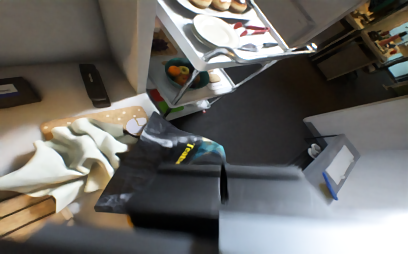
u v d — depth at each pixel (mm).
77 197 270
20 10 222
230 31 439
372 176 1225
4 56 280
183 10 426
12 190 215
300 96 2181
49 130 291
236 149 1368
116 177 271
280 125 1757
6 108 279
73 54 336
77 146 257
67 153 273
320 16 1359
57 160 242
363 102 3229
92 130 272
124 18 203
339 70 2577
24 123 283
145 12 171
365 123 1513
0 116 272
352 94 3111
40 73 320
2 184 200
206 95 814
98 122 301
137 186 291
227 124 1423
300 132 1878
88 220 275
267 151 1525
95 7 258
